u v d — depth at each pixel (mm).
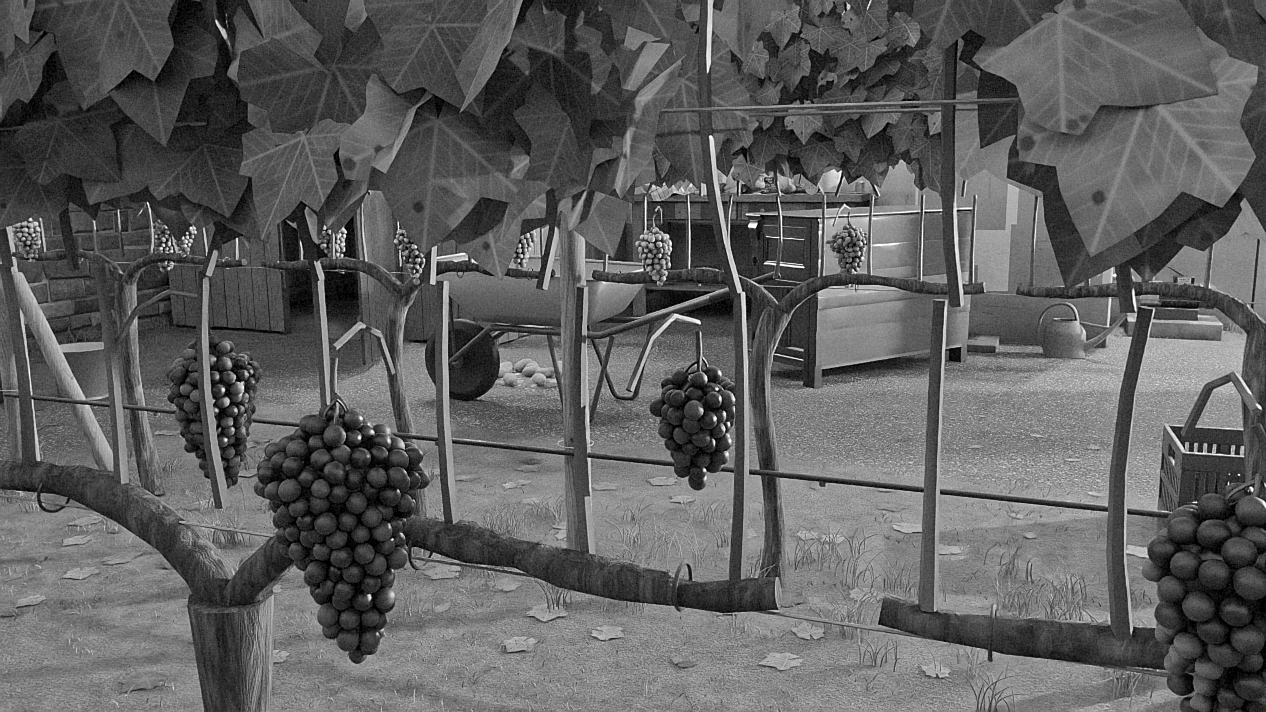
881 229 5149
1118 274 611
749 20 796
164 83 719
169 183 734
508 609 2599
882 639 2418
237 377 986
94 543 3091
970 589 2692
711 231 7706
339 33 656
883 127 2305
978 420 4410
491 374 4786
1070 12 509
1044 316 6114
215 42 715
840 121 2364
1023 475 3646
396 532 724
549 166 610
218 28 743
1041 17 516
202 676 912
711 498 3431
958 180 6165
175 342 6542
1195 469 2908
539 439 4180
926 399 4800
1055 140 513
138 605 2653
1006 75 519
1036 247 6067
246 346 6384
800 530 3128
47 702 2183
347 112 657
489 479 3662
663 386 831
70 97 807
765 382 2603
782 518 2699
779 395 4912
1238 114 475
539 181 633
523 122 613
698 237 7752
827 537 3058
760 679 2238
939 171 2371
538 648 2390
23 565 2930
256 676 915
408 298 2994
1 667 2338
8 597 2715
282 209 663
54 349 3589
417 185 646
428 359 4889
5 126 880
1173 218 544
